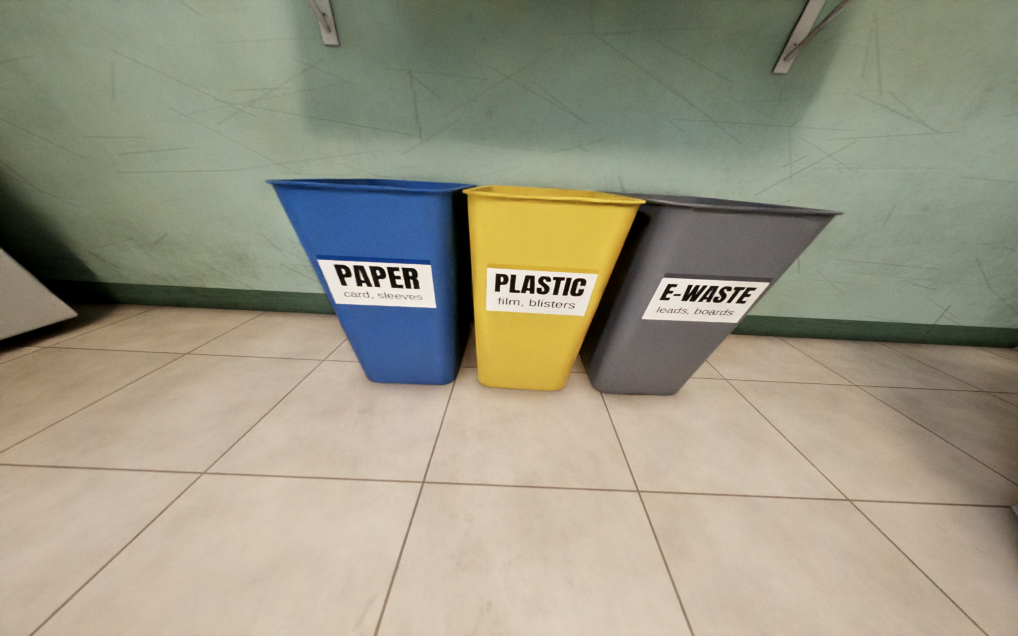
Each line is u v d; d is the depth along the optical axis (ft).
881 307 2.629
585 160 1.905
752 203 1.566
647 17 1.475
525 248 1.244
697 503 1.322
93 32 1.557
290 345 2.306
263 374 1.974
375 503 1.250
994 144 1.797
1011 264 2.323
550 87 1.665
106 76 1.677
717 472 1.472
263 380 1.920
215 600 0.949
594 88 1.663
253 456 1.420
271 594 0.969
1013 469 1.582
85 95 1.737
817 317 2.720
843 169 1.906
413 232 1.208
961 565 1.151
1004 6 1.424
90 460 1.359
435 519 1.205
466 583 1.021
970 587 1.086
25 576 0.978
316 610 0.940
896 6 1.432
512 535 1.165
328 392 1.849
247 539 1.107
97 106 1.772
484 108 1.736
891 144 1.809
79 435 1.476
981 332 2.788
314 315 2.789
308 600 0.960
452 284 1.463
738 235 1.180
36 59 1.635
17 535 1.081
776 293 2.555
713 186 1.992
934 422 1.885
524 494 1.319
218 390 1.815
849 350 2.704
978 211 2.061
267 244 2.353
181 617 0.910
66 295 2.740
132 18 1.519
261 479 1.319
